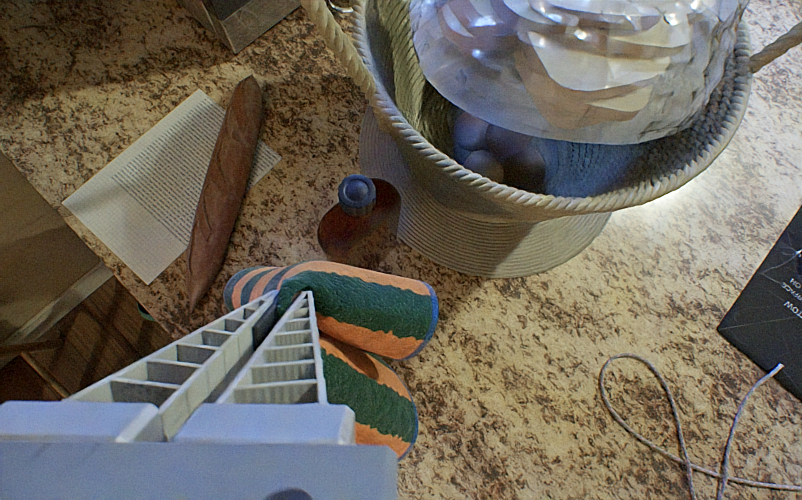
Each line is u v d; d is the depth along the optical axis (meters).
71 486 0.053
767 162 0.623
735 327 0.546
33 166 0.568
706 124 0.394
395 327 0.183
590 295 0.554
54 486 0.053
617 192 0.417
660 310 0.553
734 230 0.590
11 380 1.337
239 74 0.623
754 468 0.504
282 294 0.150
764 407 0.525
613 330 0.543
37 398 1.326
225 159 0.547
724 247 0.582
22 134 0.581
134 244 0.545
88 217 0.552
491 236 0.568
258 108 0.581
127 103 0.601
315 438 0.069
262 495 0.051
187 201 0.564
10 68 0.608
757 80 0.664
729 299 0.562
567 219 0.579
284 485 0.053
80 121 0.590
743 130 0.637
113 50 0.625
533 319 0.542
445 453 0.493
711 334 0.547
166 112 0.600
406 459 0.489
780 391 0.531
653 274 0.566
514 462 0.494
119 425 0.072
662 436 0.509
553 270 0.561
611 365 0.530
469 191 0.377
